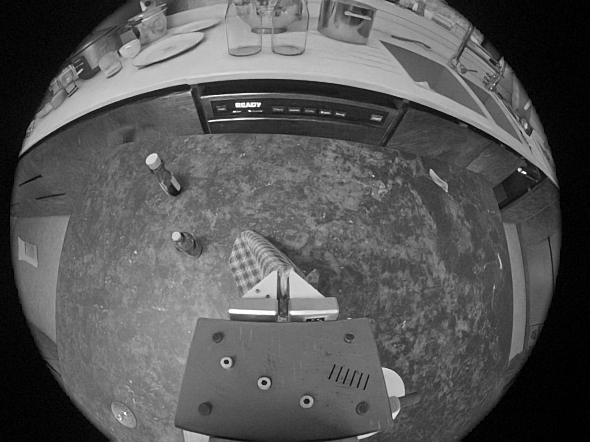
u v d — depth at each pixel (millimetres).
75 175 684
